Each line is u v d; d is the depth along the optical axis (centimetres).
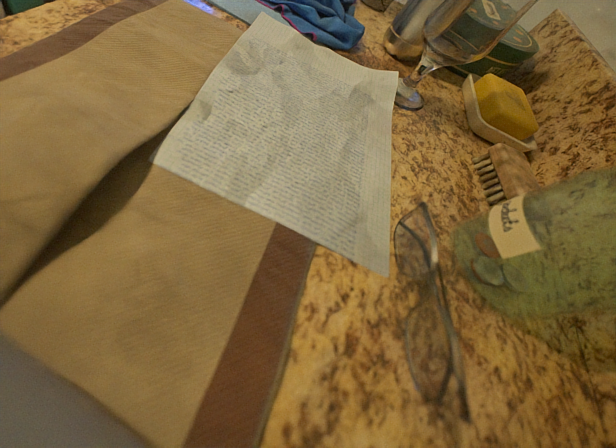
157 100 24.1
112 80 24.0
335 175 25.3
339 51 39.3
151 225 18.3
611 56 36.6
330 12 40.3
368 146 29.2
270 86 29.4
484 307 22.0
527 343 21.3
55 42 24.5
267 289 18.0
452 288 22.2
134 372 14.0
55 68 22.5
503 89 37.6
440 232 25.2
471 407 17.6
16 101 18.6
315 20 39.2
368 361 17.4
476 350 19.8
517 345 21.0
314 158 25.6
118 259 16.4
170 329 15.2
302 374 16.0
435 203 27.2
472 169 32.1
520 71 48.4
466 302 21.8
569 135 33.5
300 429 14.6
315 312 18.2
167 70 26.5
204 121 24.6
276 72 31.8
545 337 22.0
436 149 32.4
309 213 22.0
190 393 14.1
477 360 19.4
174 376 14.3
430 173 29.6
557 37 44.9
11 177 15.4
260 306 17.3
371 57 41.0
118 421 12.9
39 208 15.3
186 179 21.0
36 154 16.4
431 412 16.8
